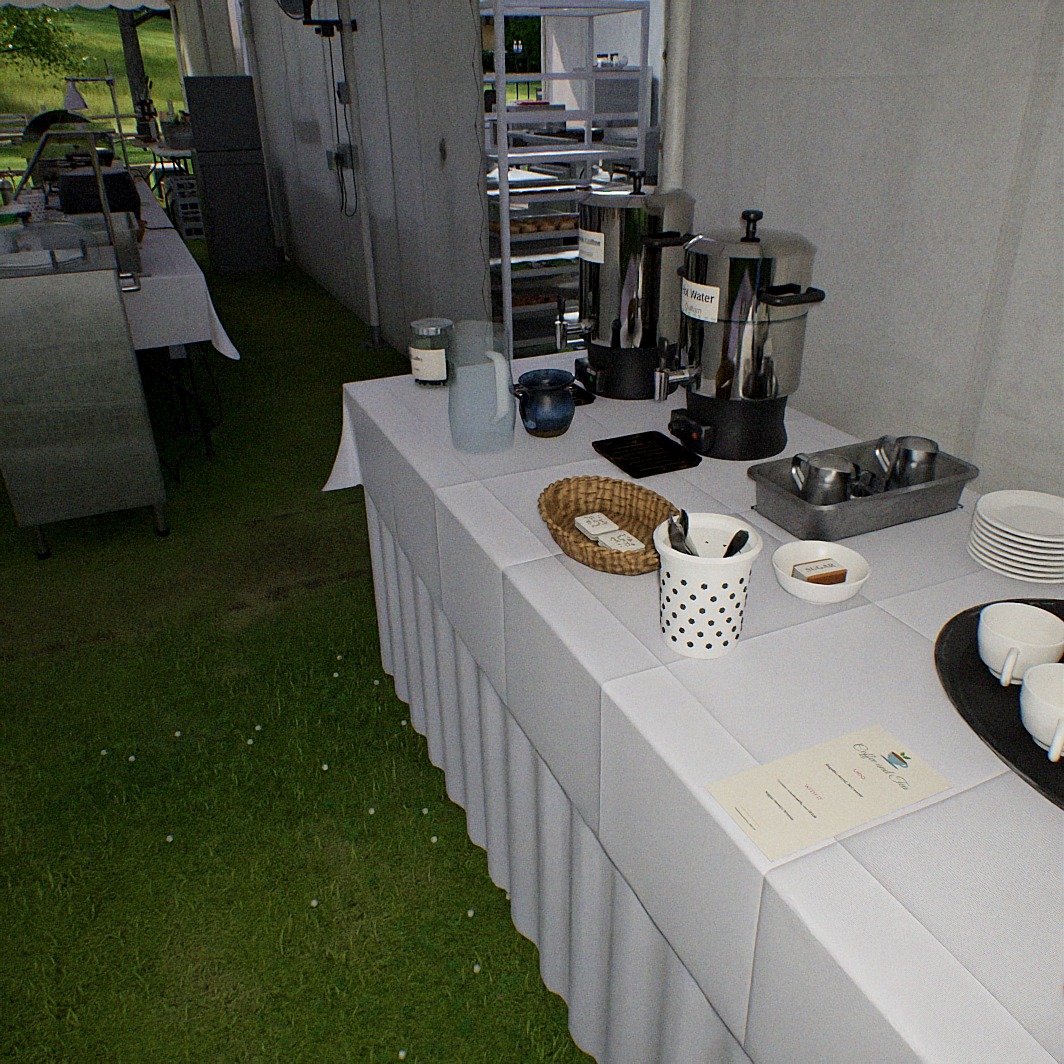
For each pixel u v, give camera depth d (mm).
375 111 4395
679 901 910
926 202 1533
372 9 4125
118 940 1582
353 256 5413
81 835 1803
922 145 1518
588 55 3995
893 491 1260
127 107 30809
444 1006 1460
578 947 1279
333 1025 1434
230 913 1630
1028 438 1449
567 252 4300
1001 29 1349
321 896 1651
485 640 1352
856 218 1692
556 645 1082
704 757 870
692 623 992
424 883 1684
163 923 1610
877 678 979
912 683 970
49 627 2498
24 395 2624
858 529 1273
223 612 2556
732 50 1912
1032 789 825
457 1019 1440
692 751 877
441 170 3712
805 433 1649
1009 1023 622
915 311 1601
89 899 1657
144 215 4513
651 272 1706
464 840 1778
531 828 1419
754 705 940
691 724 914
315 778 1942
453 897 1655
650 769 908
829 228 1761
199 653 2374
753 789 829
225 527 3044
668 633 1026
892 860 753
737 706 939
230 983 1503
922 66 1491
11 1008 1468
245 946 1567
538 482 1466
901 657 1013
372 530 2065
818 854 760
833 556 1163
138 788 1903
